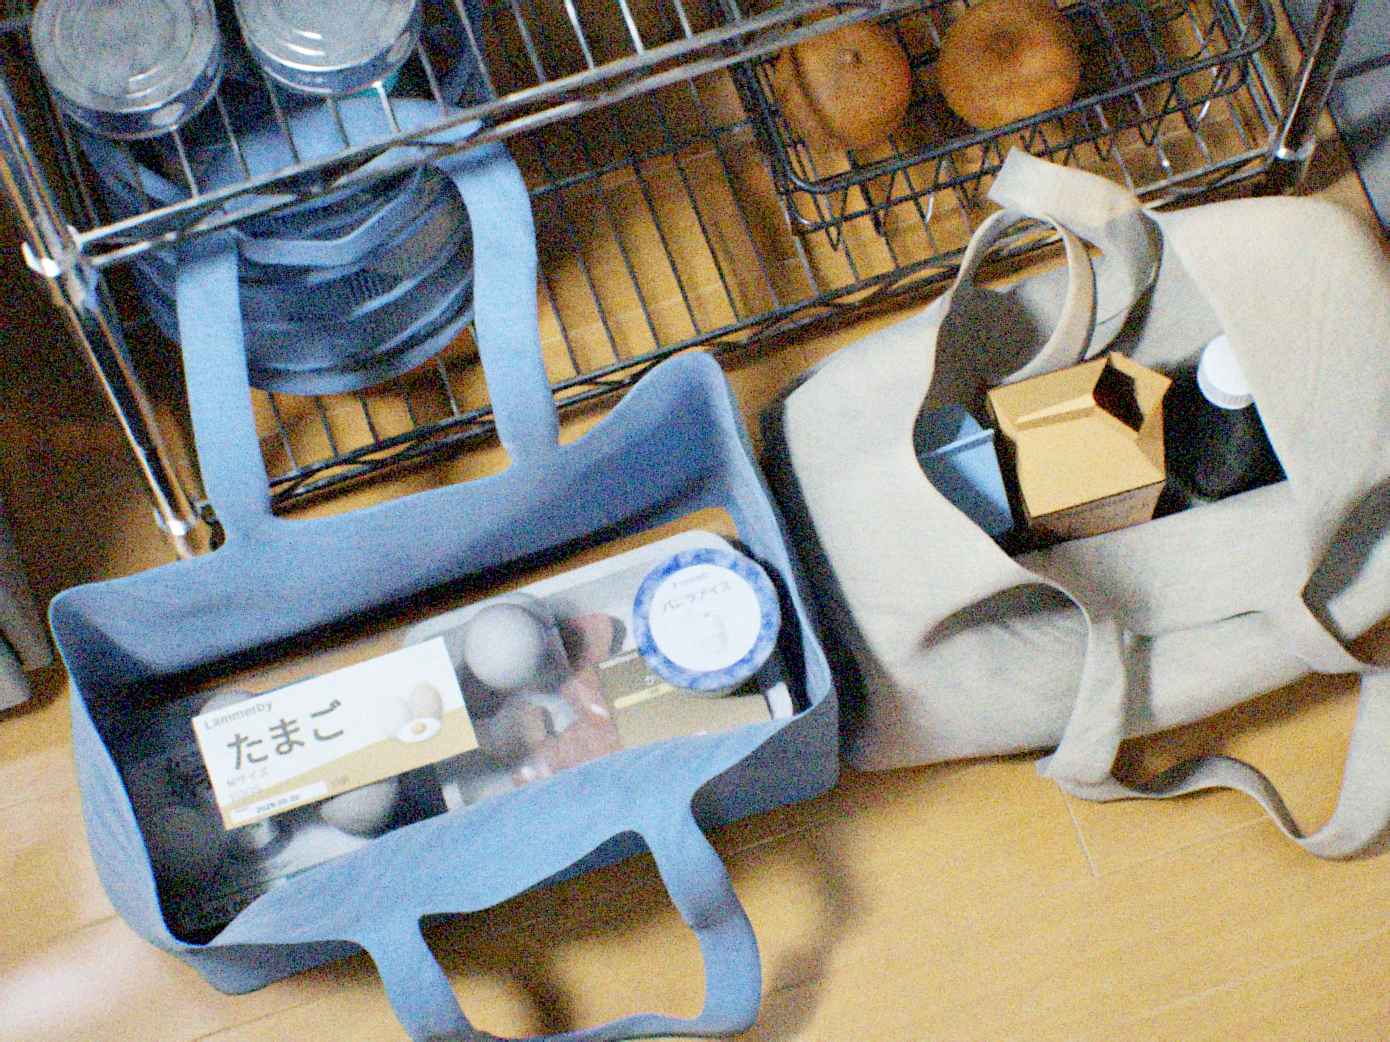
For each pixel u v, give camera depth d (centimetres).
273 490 197.7
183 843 181.1
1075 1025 188.4
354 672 182.8
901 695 178.4
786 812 191.9
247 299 191.0
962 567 171.2
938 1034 188.3
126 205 190.0
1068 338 180.8
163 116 153.7
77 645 178.3
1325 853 189.3
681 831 170.2
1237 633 182.4
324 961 188.9
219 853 183.3
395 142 155.0
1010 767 192.6
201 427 166.5
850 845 191.4
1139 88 181.5
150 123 153.9
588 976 189.4
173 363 199.9
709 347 199.9
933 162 203.1
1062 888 190.6
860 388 175.8
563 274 201.3
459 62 168.0
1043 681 180.0
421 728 181.8
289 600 178.9
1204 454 180.6
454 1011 171.8
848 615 176.8
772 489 191.5
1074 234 183.1
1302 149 192.7
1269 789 191.2
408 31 154.5
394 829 191.8
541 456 172.0
